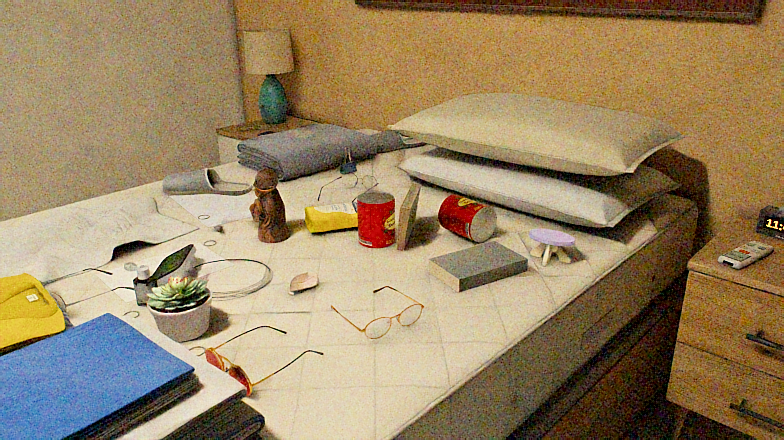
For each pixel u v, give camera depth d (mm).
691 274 1428
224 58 3048
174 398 751
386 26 2373
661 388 1825
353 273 1312
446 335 1085
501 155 1550
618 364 1469
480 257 1306
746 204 1671
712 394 1475
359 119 2624
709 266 1397
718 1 1555
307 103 2833
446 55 2217
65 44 2507
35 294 1042
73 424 668
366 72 2516
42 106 2502
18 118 2449
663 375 1804
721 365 1440
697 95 1678
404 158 2106
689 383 1508
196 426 739
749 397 1416
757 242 1471
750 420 1430
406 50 2338
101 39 2604
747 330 1376
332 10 2550
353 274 1308
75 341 819
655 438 1652
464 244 1442
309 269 1332
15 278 1097
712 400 1480
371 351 1043
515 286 1249
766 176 1618
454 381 978
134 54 2721
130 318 940
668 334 1732
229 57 3067
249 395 939
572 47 1883
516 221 1569
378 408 907
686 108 1707
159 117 2877
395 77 2415
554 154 1445
